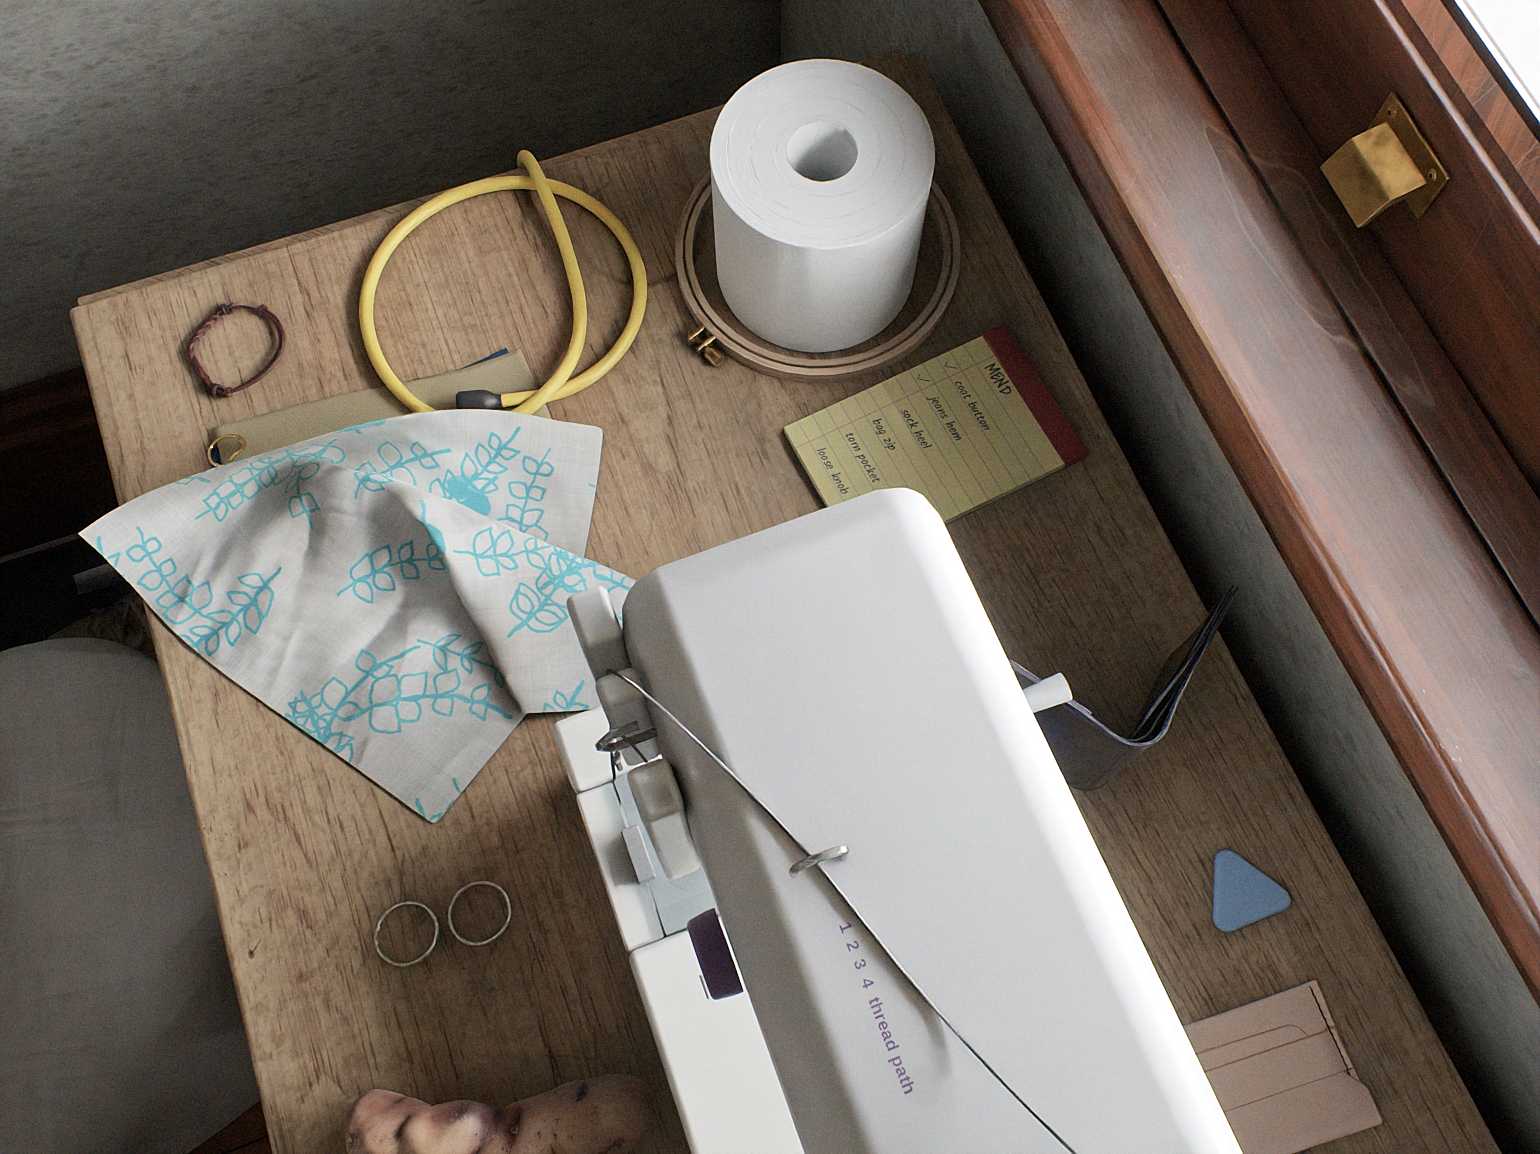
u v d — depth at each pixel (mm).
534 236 804
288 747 697
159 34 1026
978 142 899
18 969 940
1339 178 572
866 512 429
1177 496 794
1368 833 720
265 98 1112
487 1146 600
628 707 417
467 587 706
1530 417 547
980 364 767
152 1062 912
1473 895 647
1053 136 749
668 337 781
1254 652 770
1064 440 750
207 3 1017
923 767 399
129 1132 927
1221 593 783
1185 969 660
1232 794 690
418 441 743
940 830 392
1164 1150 364
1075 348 860
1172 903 671
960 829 392
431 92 1168
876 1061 371
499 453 746
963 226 807
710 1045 567
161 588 725
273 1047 648
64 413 1347
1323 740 731
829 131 716
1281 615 726
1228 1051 643
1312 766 753
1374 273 591
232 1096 1091
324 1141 634
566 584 714
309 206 1237
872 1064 371
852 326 757
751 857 391
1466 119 532
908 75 844
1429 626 536
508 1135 603
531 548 715
